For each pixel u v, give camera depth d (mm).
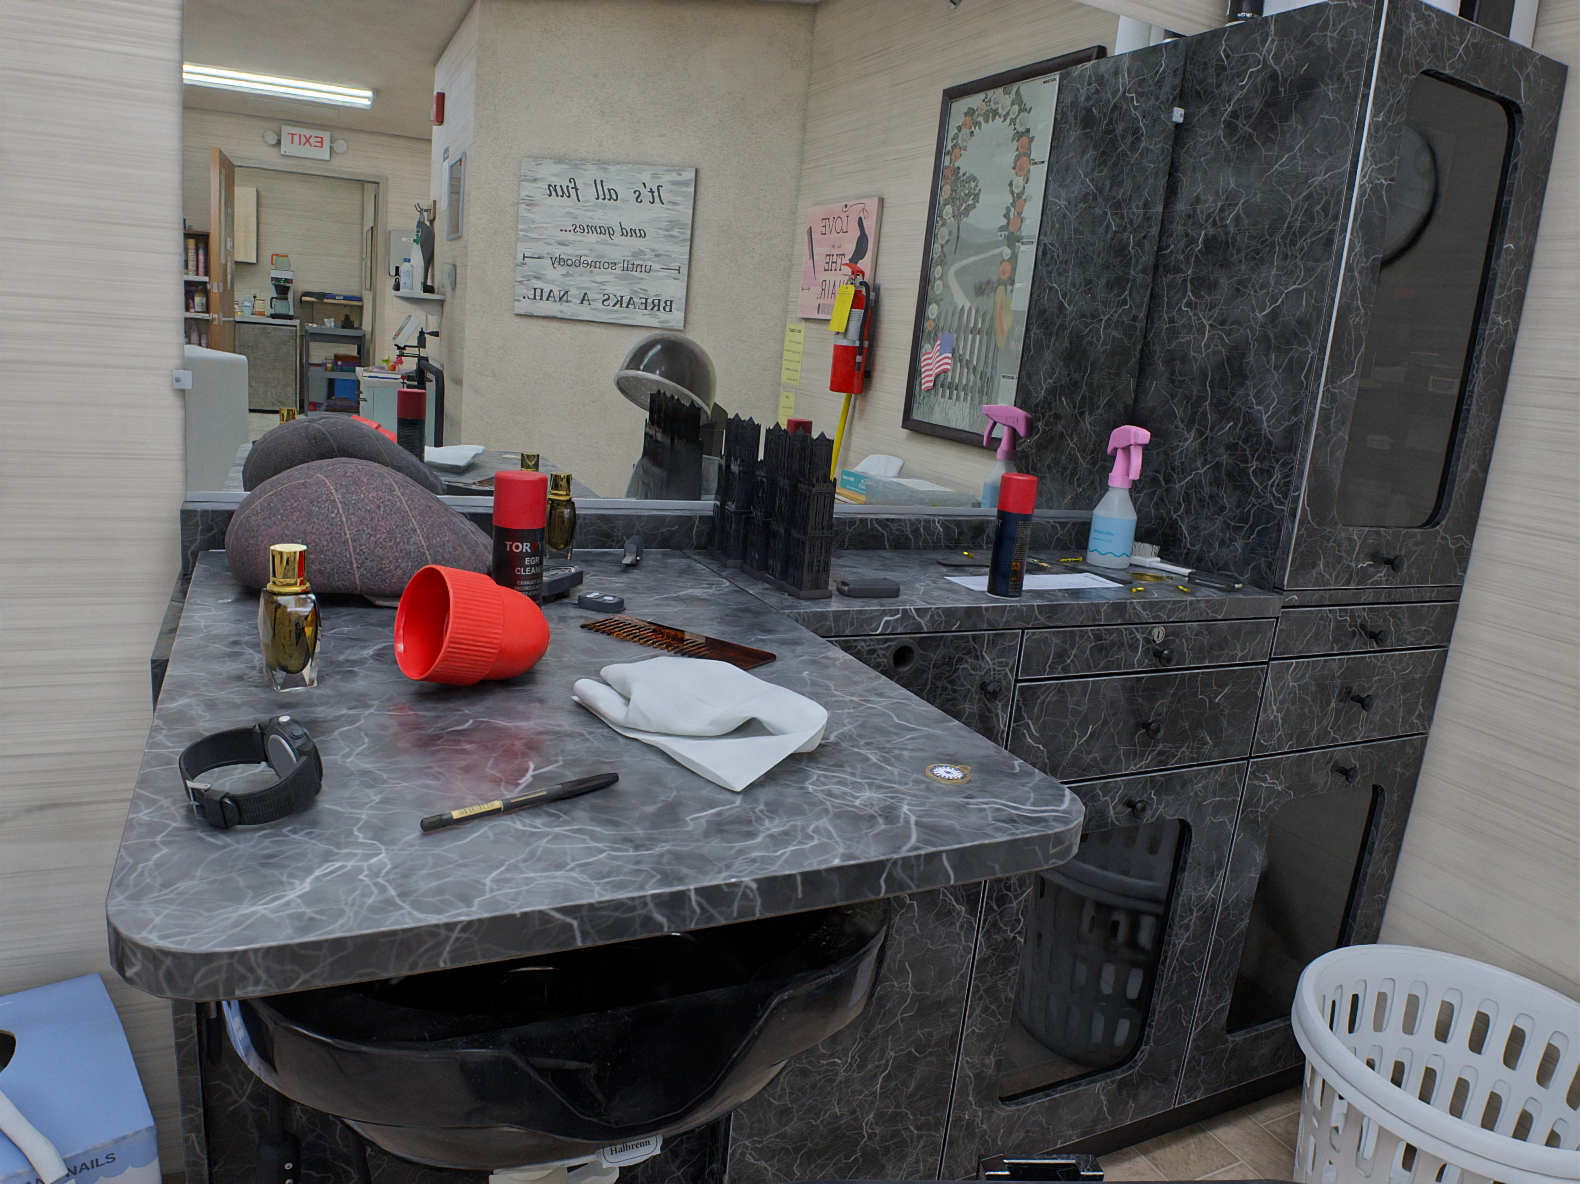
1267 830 1564
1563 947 1509
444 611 814
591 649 912
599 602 1034
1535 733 1549
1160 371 1649
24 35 995
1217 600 1393
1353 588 1530
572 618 1003
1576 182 1478
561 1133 619
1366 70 1317
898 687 887
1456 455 1570
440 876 518
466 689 784
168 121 1067
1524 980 1513
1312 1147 1567
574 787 620
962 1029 1385
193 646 818
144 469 1134
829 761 714
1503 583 1591
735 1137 1255
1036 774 724
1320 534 1458
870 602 1181
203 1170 980
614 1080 634
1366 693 1593
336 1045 585
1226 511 1538
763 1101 1261
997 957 1375
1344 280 1364
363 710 723
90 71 1026
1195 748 1447
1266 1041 1702
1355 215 1346
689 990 938
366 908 483
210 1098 1024
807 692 853
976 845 611
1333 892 1811
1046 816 657
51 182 1035
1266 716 1499
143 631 1170
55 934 1200
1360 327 1398
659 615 1043
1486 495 1613
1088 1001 1649
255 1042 611
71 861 1190
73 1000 1142
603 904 514
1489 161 1569
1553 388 1518
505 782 633
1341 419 1423
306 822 558
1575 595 1496
